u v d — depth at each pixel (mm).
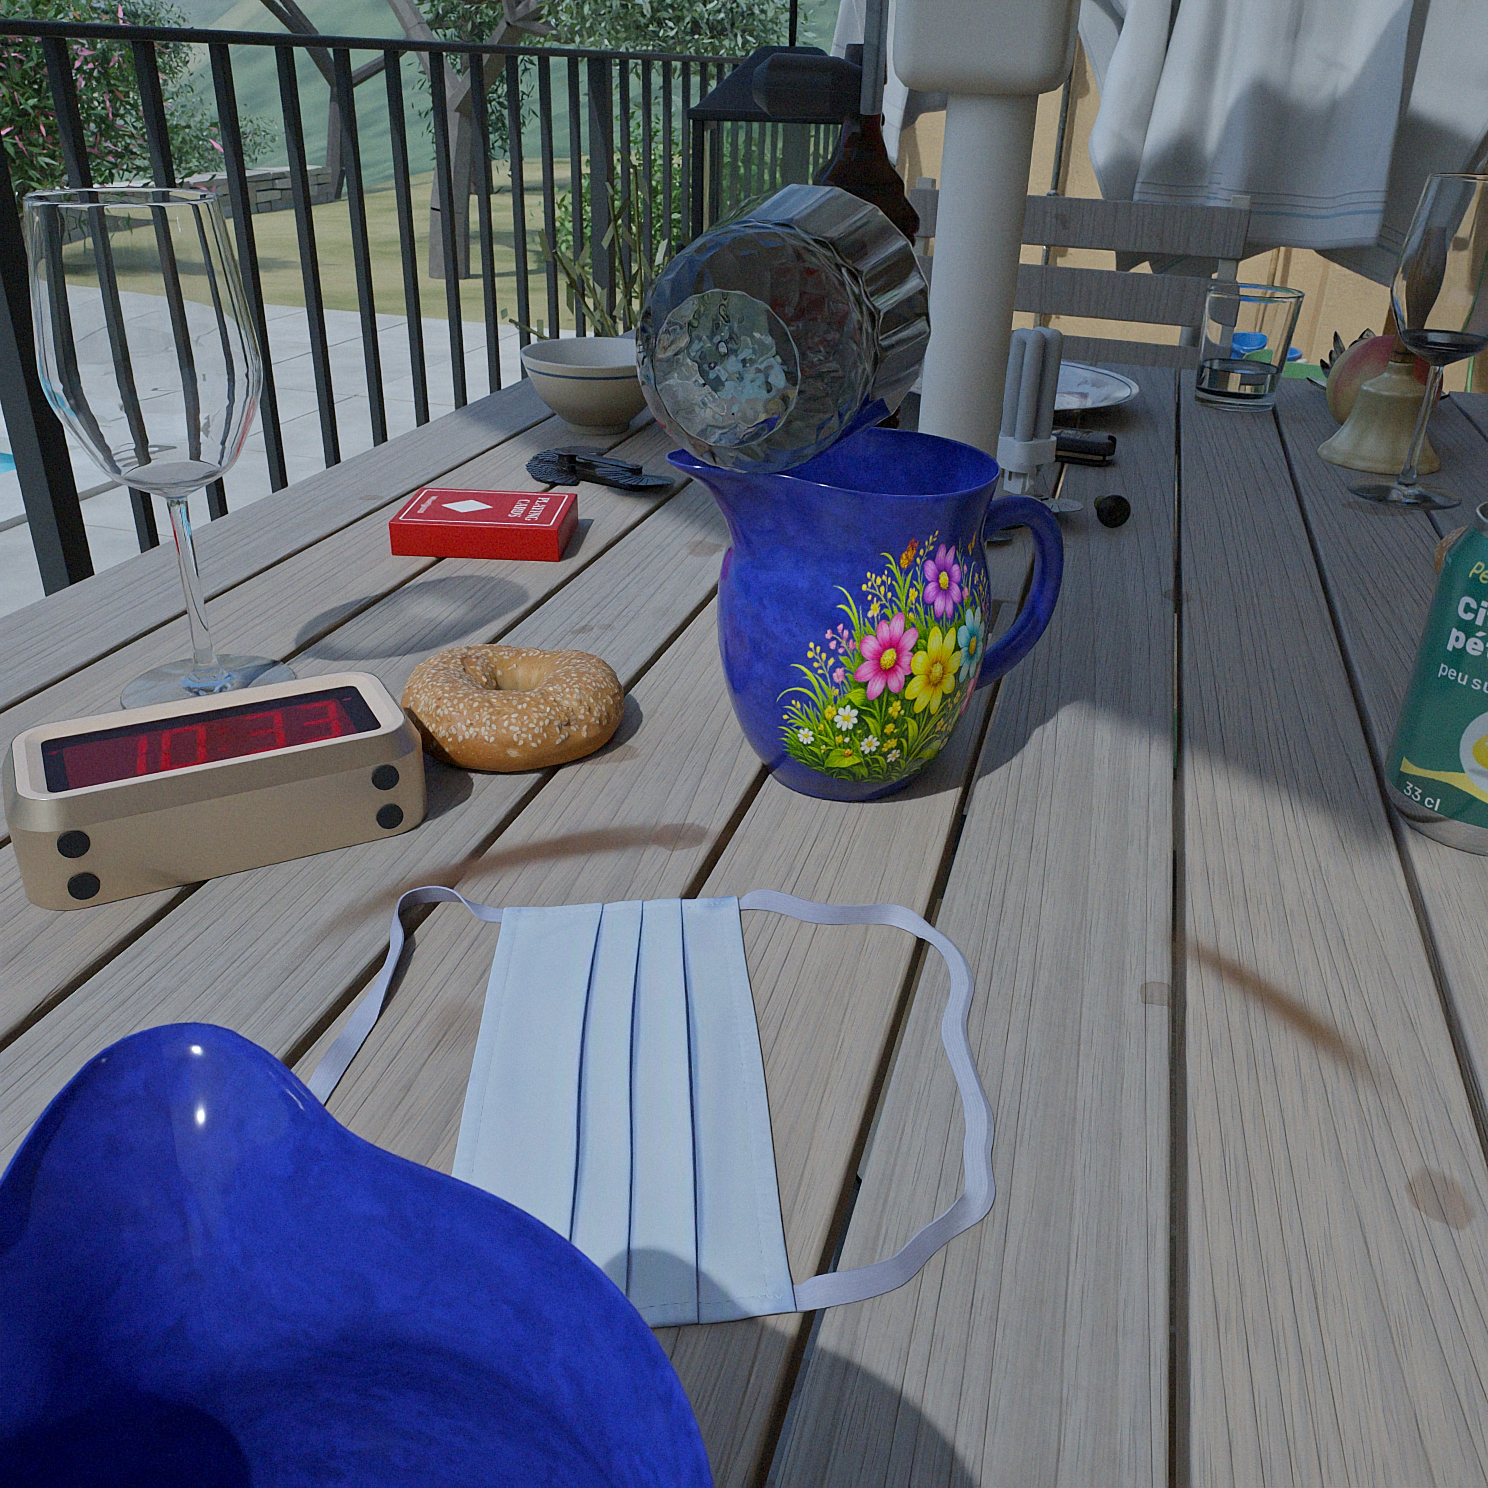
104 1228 158
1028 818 476
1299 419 1054
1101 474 892
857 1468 253
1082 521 796
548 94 1965
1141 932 414
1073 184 4448
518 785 487
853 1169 335
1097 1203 314
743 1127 331
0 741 507
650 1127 329
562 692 500
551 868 438
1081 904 427
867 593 428
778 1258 295
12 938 396
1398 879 446
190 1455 174
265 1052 169
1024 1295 290
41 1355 149
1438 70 1854
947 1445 258
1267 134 1889
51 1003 373
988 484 432
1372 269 1981
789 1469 252
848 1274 287
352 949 395
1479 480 904
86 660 577
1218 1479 253
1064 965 398
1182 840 476
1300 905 430
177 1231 164
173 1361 164
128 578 667
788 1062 356
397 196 1638
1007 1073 354
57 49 1095
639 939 400
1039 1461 255
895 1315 284
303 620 624
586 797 481
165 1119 167
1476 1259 302
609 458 837
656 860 444
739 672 462
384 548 718
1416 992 391
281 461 1475
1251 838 468
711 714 545
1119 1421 263
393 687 560
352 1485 187
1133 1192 317
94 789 402
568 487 830
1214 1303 289
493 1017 367
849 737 452
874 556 425
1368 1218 312
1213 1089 351
